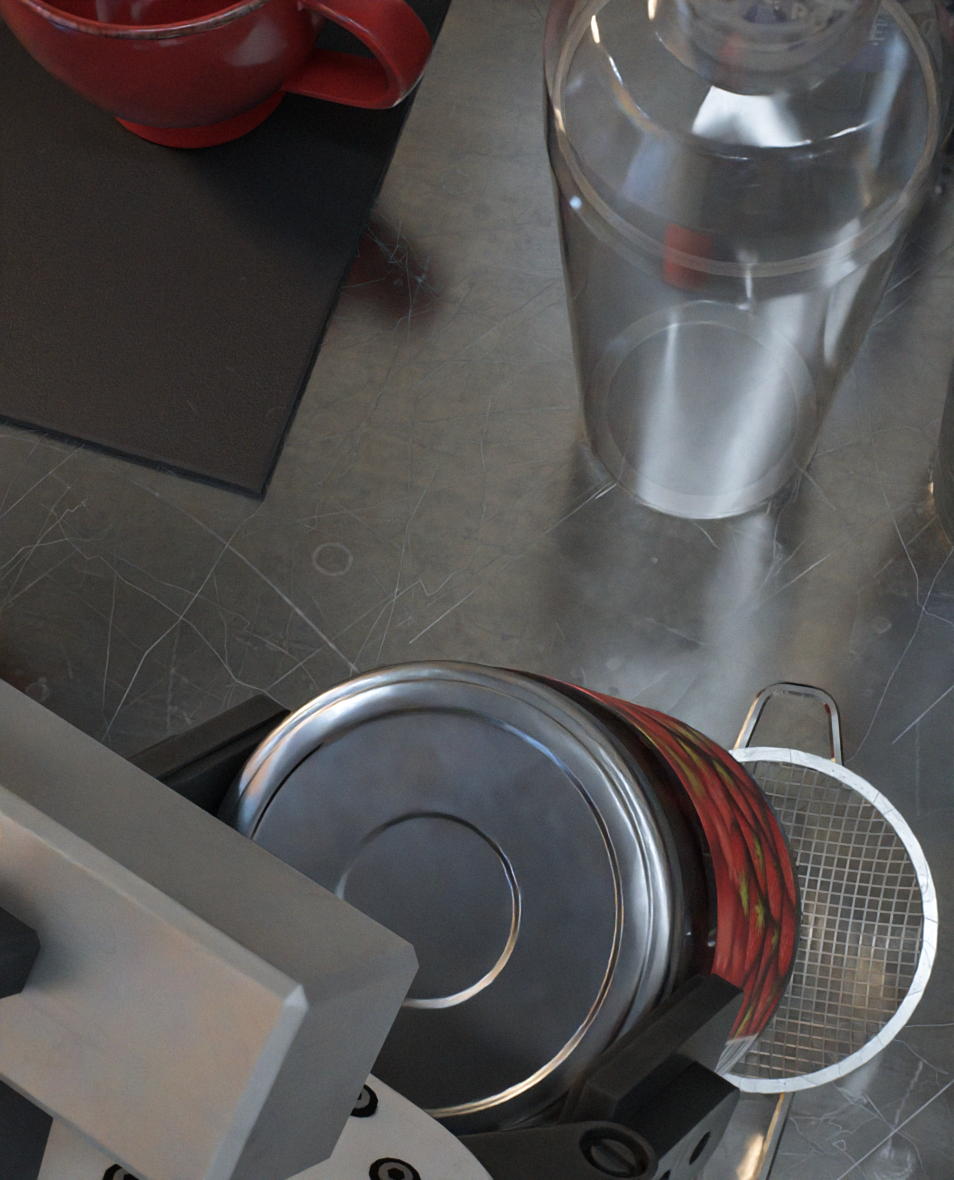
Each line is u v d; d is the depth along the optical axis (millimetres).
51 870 247
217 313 735
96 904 245
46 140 755
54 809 251
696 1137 369
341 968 245
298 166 751
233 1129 240
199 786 394
